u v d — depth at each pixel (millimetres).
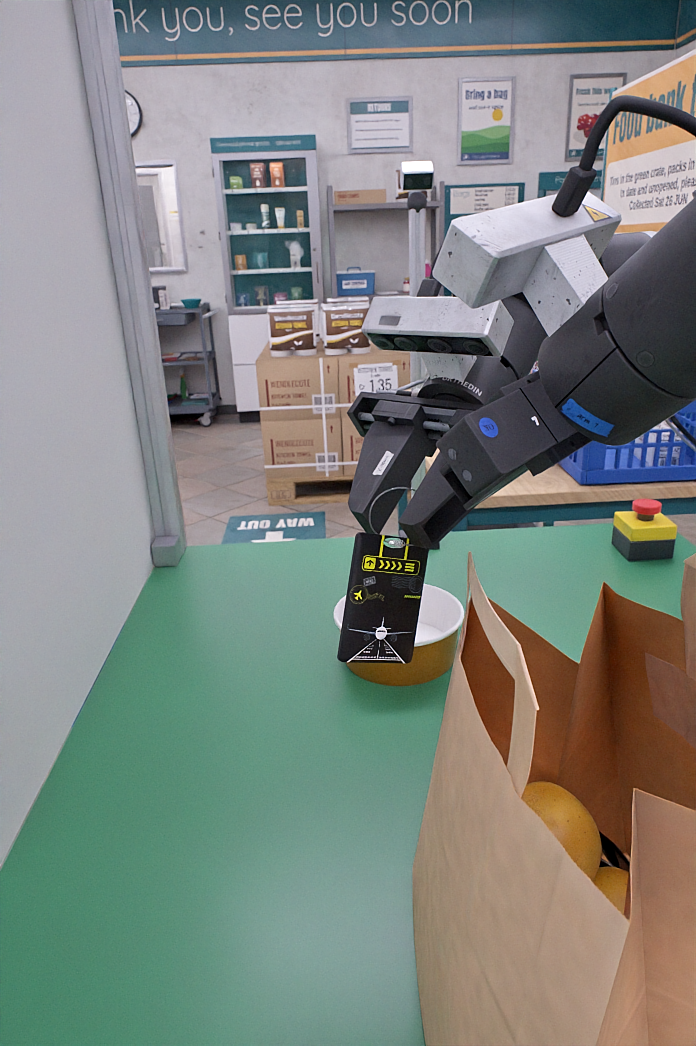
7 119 657
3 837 576
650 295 239
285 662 832
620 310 250
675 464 1461
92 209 893
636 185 1827
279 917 516
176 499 1105
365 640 435
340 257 5333
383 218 5248
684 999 307
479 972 314
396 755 674
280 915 518
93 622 815
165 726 728
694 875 289
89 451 833
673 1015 313
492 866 295
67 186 807
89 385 846
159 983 473
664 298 235
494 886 294
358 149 5060
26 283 680
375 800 621
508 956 287
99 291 904
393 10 4759
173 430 5295
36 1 744
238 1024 446
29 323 682
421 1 4749
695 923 295
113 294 964
